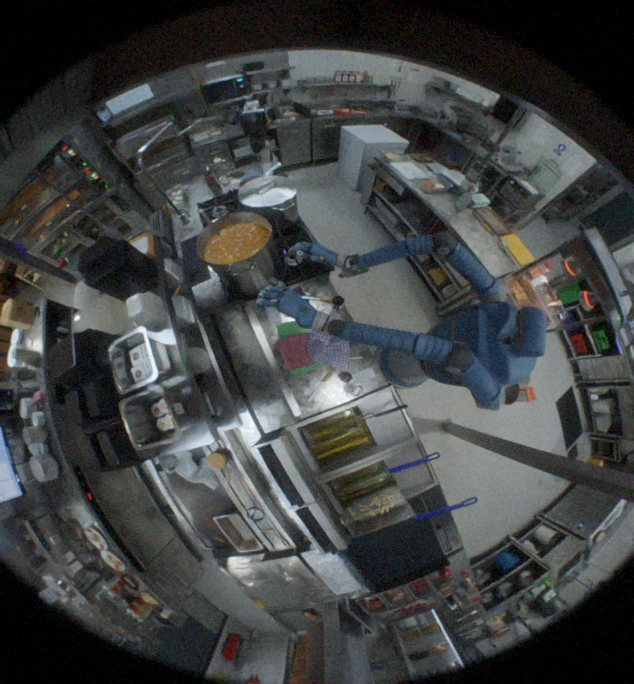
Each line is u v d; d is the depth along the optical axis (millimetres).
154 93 849
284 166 2646
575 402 1834
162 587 769
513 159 1387
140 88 715
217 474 887
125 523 1061
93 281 443
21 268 1509
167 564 1048
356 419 1127
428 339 589
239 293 1126
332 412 1057
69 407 393
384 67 1233
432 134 2391
